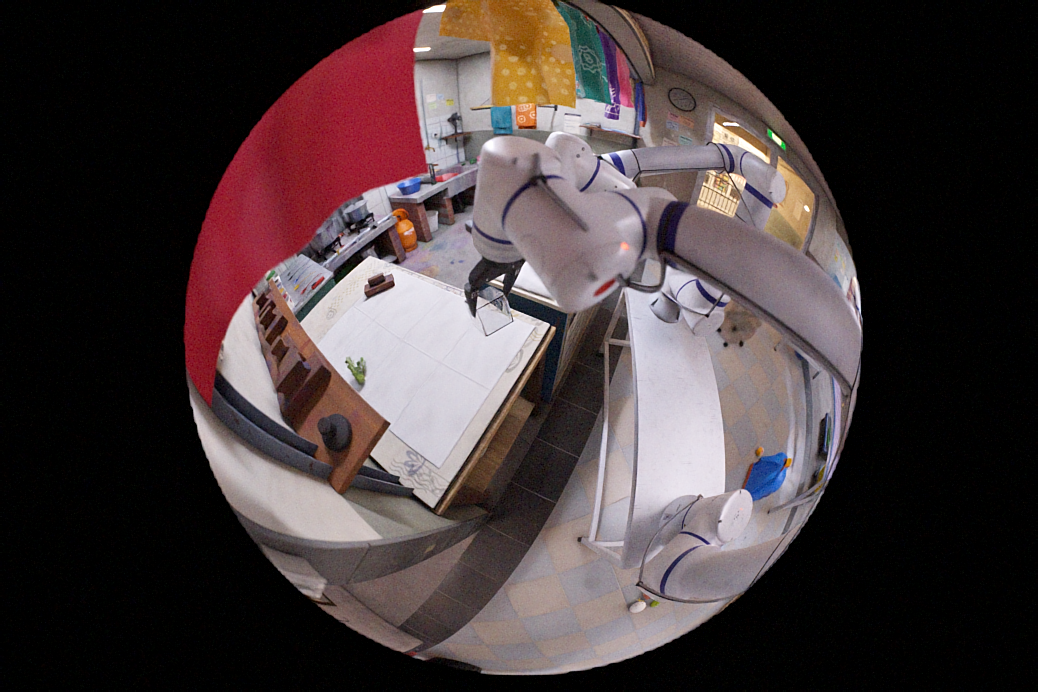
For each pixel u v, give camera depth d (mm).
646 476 638
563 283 215
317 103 59
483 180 252
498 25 110
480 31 126
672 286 896
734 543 686
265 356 382
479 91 2155
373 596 576
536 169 215
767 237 132
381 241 2370
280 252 99
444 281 2273
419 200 2286
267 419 177
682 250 217
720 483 564
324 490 212
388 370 756
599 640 395
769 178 275
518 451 1353
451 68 1767
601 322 1937
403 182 2368
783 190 270
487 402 696
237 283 79
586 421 1455
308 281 1057
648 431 733
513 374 751
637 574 314
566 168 409
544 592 790
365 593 569
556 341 1031
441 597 723
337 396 338
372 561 175
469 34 123
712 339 1810
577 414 1486
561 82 289
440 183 2492
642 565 327
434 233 2879
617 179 436
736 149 358
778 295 128
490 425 668
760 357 1654
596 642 380
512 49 168
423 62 1357
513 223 241
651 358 910
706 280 191
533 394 1232
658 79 1147
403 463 574
